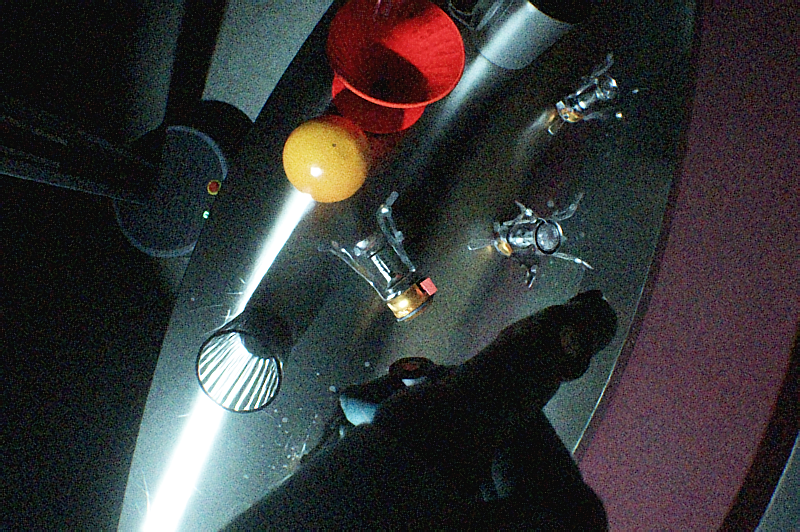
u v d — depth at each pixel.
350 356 0.324
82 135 0.502
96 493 0.981
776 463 0.138
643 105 0.374
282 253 0.305
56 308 0.942
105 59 0.942
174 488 0.281
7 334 0.880
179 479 0.282
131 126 0.995
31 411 0.886
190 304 0.285
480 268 0.353
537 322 0.063
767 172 0.210
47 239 0.924
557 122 0.371
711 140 0.278
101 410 0.996
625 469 0.238
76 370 0.968
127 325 1.025
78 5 0.883
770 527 0.114
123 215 0.829
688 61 0.311
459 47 0.241
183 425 0.284
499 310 0.360
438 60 0.259
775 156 0.206
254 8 1.079
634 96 0.398
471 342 0.354
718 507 0.156
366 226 0.323
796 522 0.105
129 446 1.026
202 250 0.286
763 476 0.141
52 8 0.850
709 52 0.303
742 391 0.178
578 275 0.386
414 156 0.331
